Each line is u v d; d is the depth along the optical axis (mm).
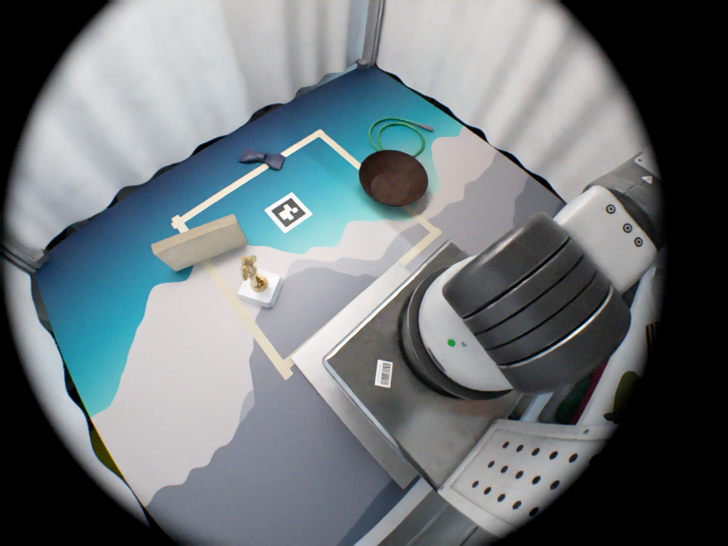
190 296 625
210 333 593
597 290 184
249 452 500
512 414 967
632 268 203
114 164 673
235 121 829
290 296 634
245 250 678
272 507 461
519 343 200
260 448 504
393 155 774
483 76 759
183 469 479
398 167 784
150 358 564
